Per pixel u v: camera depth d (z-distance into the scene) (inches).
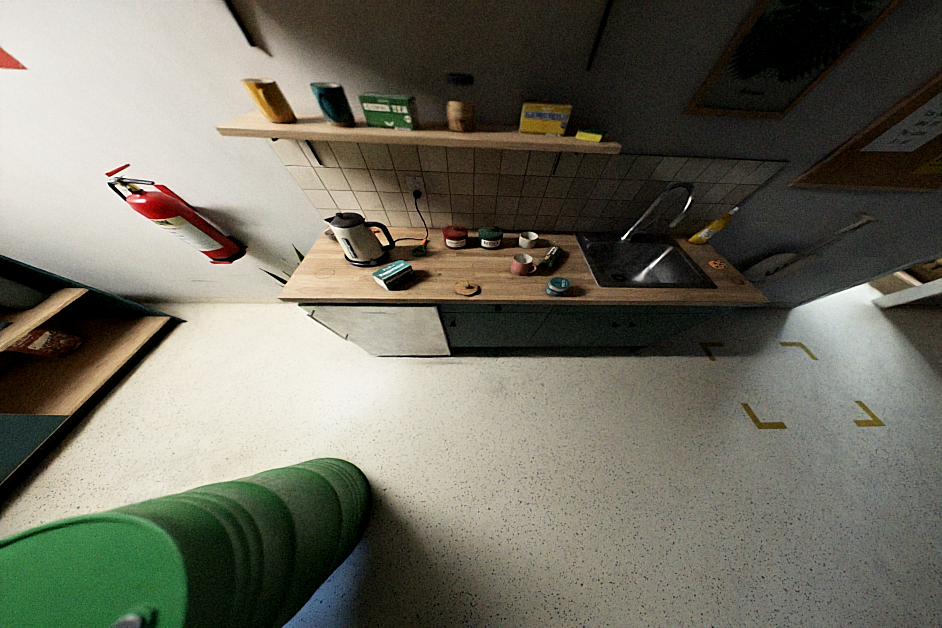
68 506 42.76
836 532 45.90
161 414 52.90
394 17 22.38
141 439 49.75
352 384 59.31
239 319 69.73
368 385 59.35
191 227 39.74
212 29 22.83
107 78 25.86
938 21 23.31
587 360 66.97
